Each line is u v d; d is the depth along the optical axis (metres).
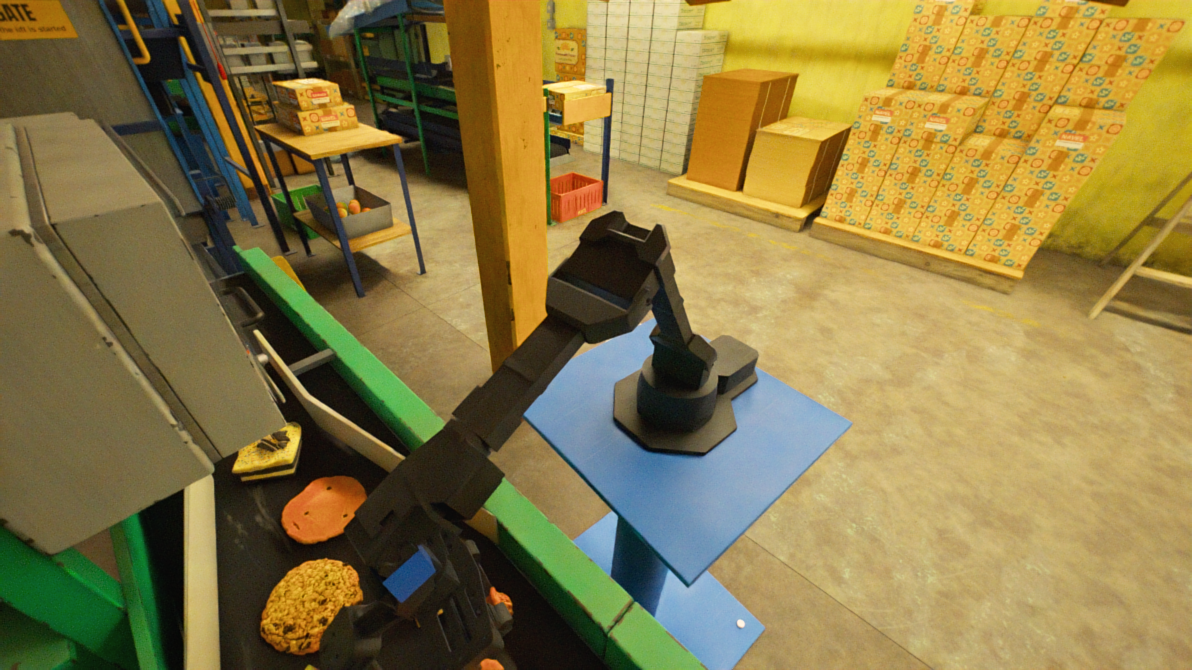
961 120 2.616
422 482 0.346
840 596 1.345
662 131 4.478
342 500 0.594
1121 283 2.430
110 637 0.442
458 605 0.512
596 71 4.709
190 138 3.223
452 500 0.331
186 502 0.531
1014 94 2.725
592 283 0.434
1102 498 1.616
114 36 1.438
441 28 6.791
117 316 0.342
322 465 0.661
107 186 0.353
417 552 0.346
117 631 0.445
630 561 1.008
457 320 2.491
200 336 0.386
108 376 0.345
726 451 0.710
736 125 3.565
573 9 5.092
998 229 2.711
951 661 1.214
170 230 0.341
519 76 1.220
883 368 2.183
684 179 4.074
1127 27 2.347
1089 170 2.361
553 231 3.455
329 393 0.780
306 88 2.380
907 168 2.889
